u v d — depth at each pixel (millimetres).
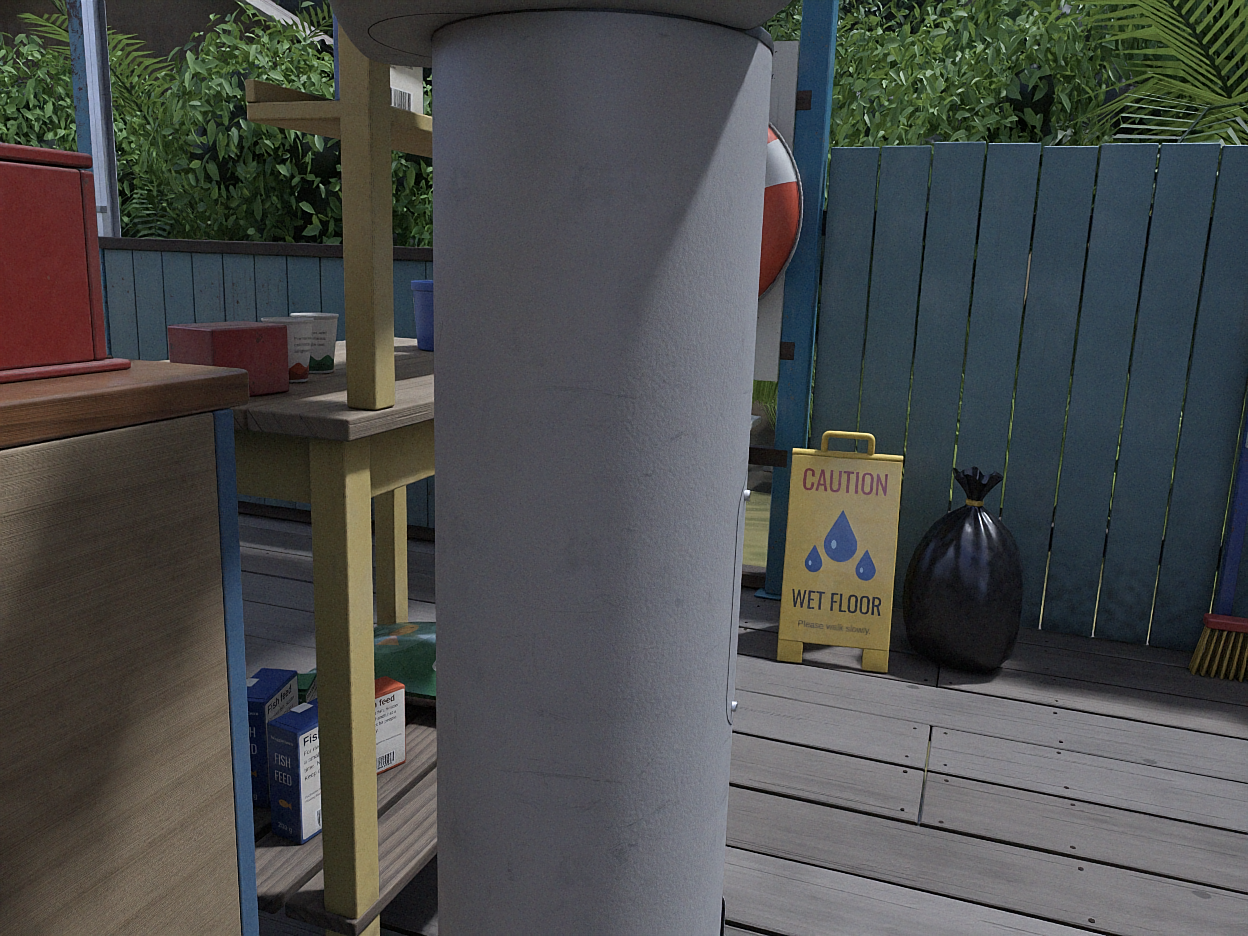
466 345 410
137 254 3389
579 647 415
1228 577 2383
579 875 437
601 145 373
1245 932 1440
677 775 442
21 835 645
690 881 462
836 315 2652
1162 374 2409
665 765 438
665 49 371
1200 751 1988
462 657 441
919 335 2588
